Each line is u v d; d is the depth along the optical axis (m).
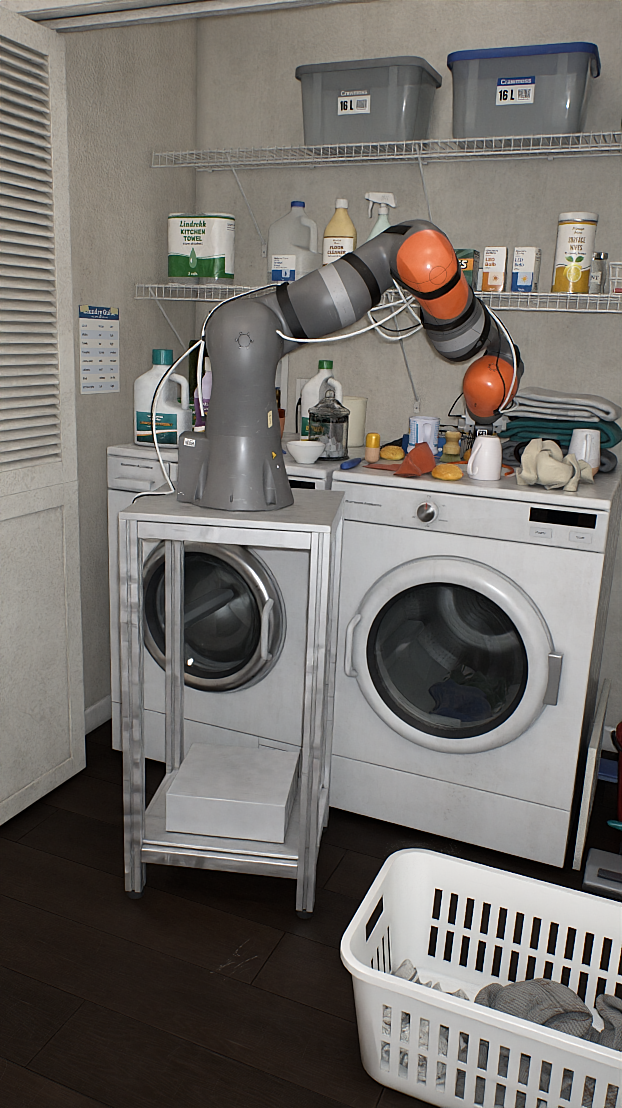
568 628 2.043
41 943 1.881
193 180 2.998
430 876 1.805
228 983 1.788
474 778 2.227
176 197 2.915
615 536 2.403
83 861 2.171
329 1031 1.677
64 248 2.194
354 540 2.214
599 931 1.679
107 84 2.508
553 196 2.571
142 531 1.806
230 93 2.897
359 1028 1.557
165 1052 1.614
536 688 2.059
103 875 2.119
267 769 2.158
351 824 2.379
